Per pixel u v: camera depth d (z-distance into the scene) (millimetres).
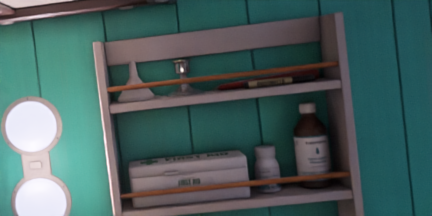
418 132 1303
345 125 1206
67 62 1359
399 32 1295
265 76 1298
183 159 1286
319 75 1314
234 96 1220
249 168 1337
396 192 1313
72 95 1362
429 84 1296
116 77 1351
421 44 1293
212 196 1251
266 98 1326
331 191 1219
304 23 1297
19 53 1367
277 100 1324
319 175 1218
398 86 1301
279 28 1301
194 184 1253
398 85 1301
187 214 1354
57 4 1294
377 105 1307
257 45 1307
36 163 1360
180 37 1320
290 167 1329
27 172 1368
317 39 1296
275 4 1314
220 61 1331
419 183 1308
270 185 1262
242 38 1309
